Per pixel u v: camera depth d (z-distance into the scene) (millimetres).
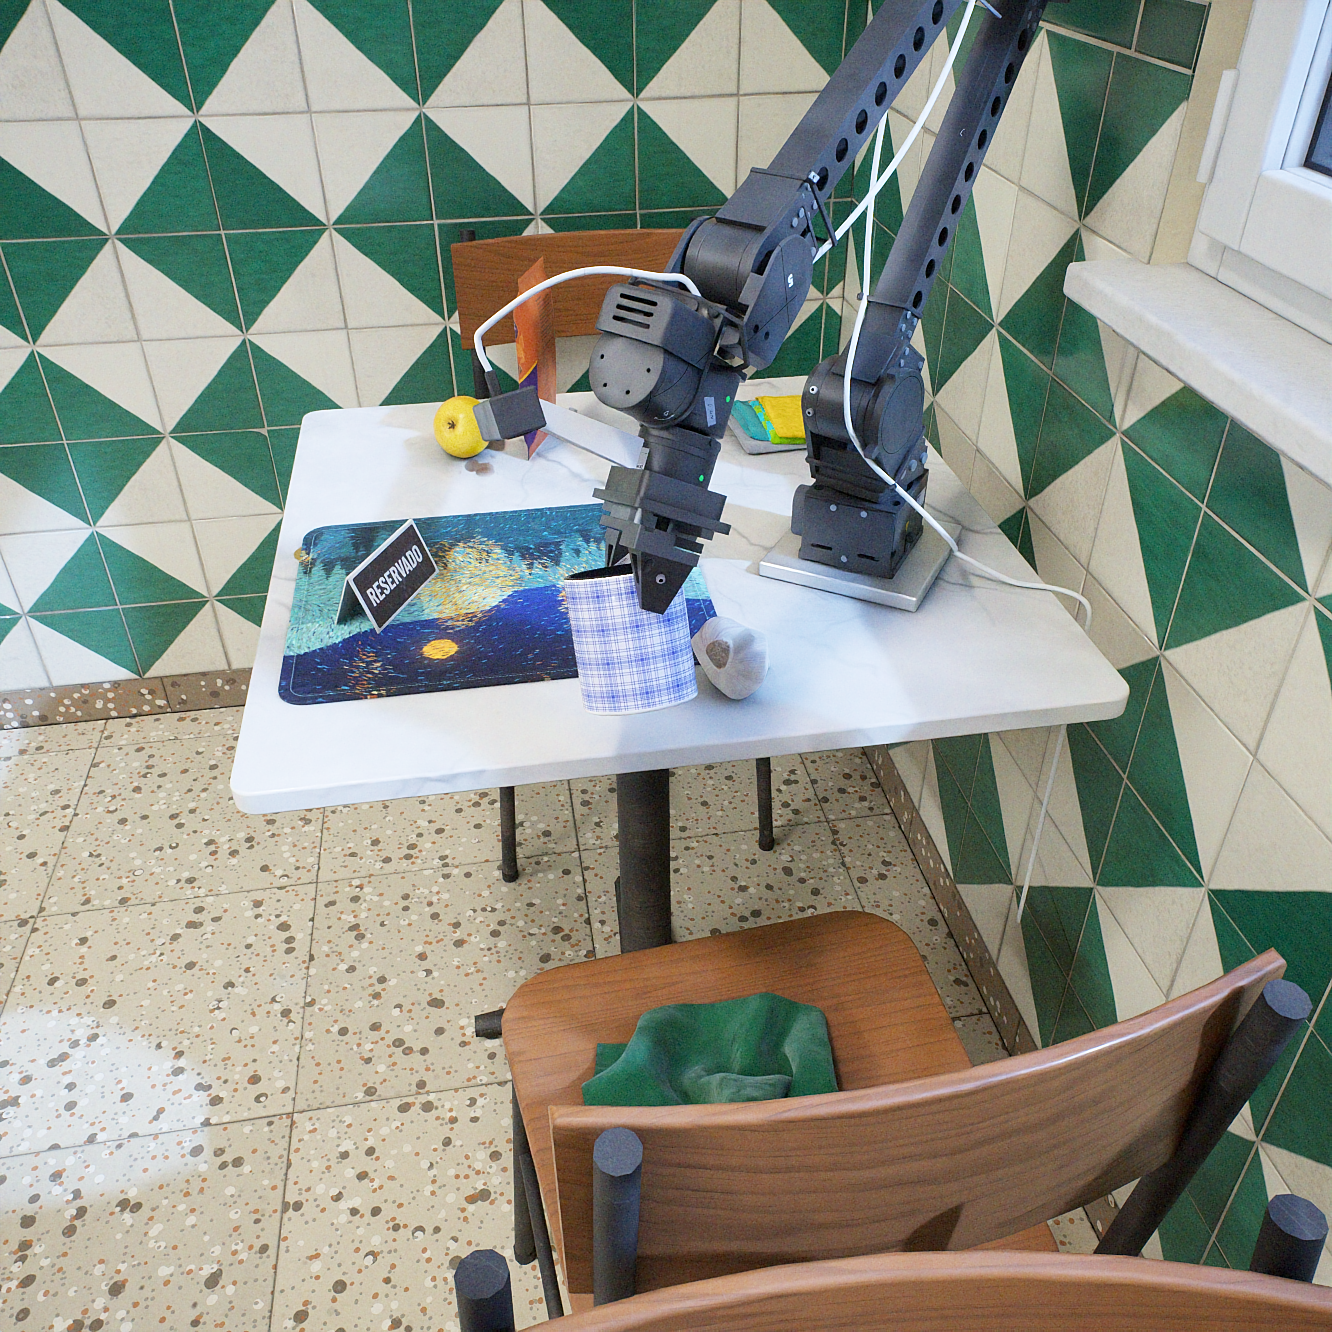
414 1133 1466
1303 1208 494
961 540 1149
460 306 1705
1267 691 947
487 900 1778
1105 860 1238
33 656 2057
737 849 1860
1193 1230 1147
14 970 1685
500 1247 1349
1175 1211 1176
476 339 795
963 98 972
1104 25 1088
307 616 1047
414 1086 1520
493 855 1856
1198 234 1035
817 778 1996
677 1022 1027
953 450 1526
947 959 1677
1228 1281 480
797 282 791
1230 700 996
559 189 1753
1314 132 908
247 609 2069
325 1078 1532
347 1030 1591
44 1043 1583
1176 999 592
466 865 1839
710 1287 478
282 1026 1598
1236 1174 1064
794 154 814
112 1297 1312
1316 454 777
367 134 1672
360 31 1601
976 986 1653
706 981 1082
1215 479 986
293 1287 1317
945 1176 591
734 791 1972
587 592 797
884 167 1675
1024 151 1262
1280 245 901
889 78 837
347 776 875
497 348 1874
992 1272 483
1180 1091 632
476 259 1679
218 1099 1509
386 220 1741
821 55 1707
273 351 1823
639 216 1793
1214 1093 633
